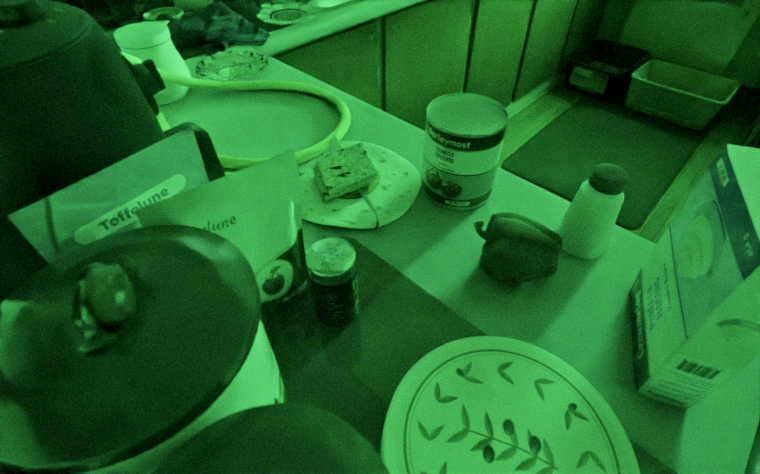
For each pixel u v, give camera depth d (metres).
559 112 2.420
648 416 0.376
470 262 0.507
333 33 1.201
